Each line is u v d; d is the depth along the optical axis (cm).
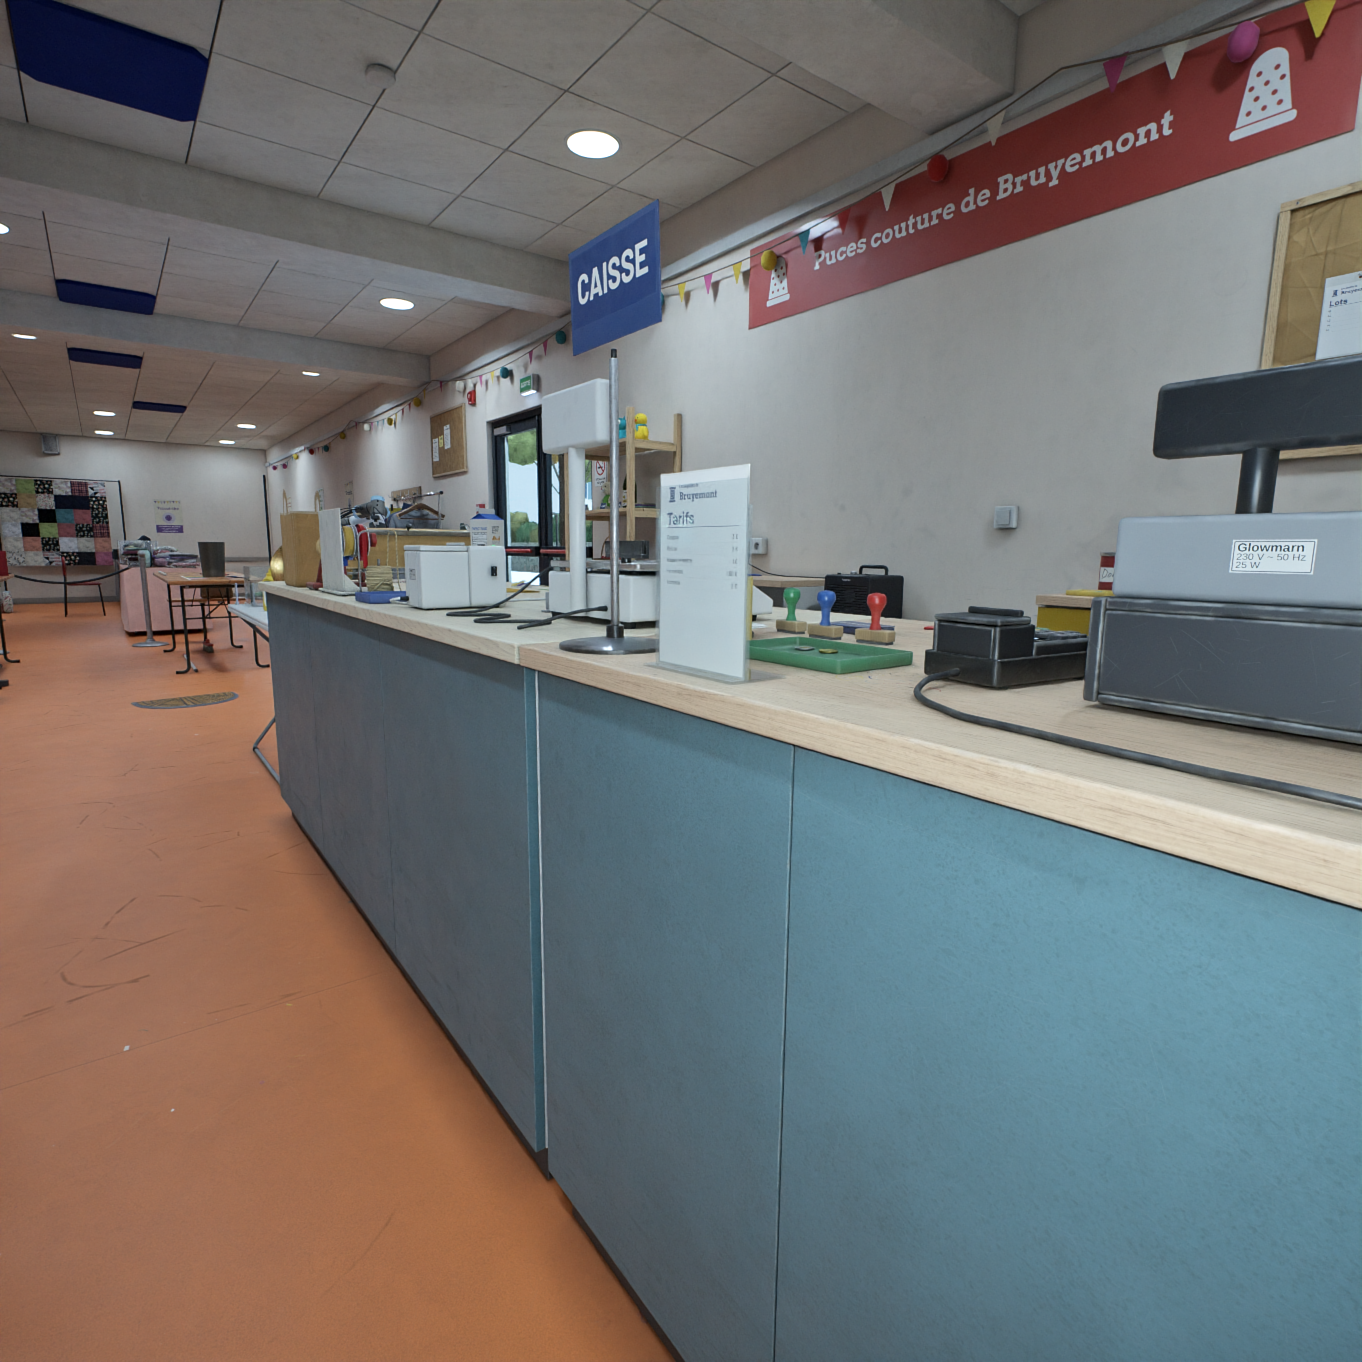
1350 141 203.9
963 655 76.4
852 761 61.9
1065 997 49.3
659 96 320.1
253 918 215.5
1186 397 61.9
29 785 332.2
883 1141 62.9
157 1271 110.6
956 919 55.3
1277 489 223.1
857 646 96.3
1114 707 66.4
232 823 289.0
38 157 348.6
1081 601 229.5
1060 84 258.4
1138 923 45.3
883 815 59.9
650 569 126.2
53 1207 121.1
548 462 596.2
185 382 891.9
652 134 349.5
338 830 219.0
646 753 86.3
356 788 197.3
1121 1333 48.2
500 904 125.3
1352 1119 37.9
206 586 624.4
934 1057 58.0
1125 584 63.5
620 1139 99.2
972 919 54.3
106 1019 169.1
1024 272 276.7
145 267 522.8
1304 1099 39.4
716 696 72.1
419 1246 114.9
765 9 231.9
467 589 164.7
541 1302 106.5
